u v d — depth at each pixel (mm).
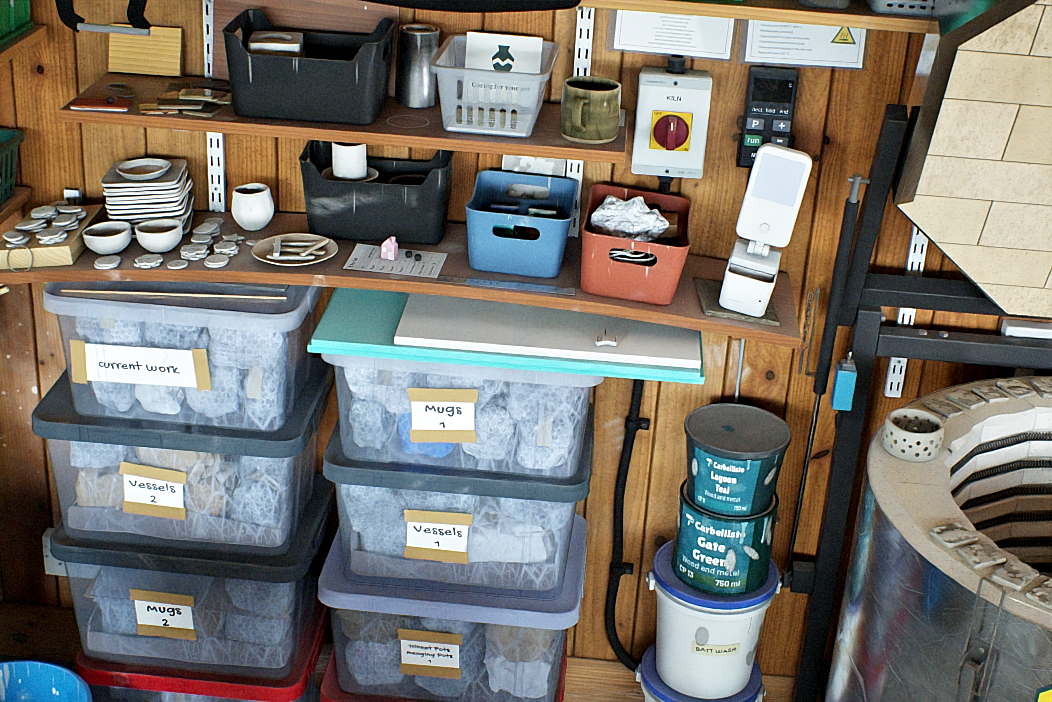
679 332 2382
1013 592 1916
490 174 2535
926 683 2016
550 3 2131
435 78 2426
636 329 2383
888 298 2501
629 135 2523
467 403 2389
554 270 2400
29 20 2491
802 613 2889
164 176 2507
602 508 2827
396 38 2442
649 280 2343
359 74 2280
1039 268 2364
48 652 3053
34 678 2626
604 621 2932
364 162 2483
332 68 2279
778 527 2814
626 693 2981
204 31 2488
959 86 2102
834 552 2729
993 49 2047
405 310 2399
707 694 2697
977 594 1890
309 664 2725
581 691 2987
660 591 2655
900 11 2148
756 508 2558
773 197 2344
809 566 2762
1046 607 1886
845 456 2646
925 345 2546
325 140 2306
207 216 2600
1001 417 2367
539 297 2348
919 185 2253
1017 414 2375
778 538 2824
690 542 2595
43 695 2636
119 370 2435
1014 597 1906
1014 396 2423
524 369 2315
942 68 2079
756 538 2570
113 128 2588
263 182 2609
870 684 2140
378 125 2332
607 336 2353
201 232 2496
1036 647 1864
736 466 2500
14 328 2766
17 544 2967
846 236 2362
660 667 2740
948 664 1974
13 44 2382
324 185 2450
